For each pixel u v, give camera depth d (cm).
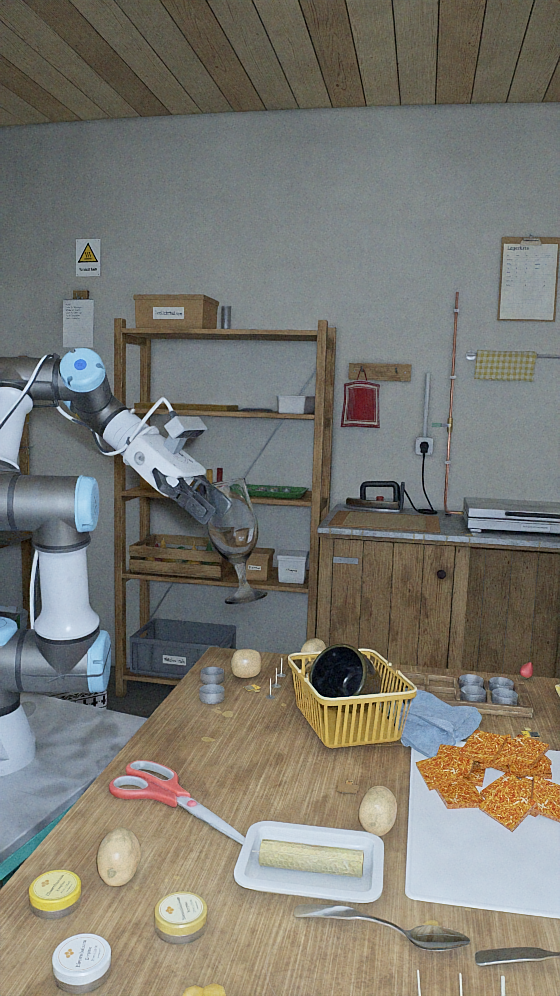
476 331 291.1
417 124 284.6
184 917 59.9
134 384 321.5
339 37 230.4
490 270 286.9
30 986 53.9
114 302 318.2
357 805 81.3
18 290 326.1
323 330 270.9
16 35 232.2
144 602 329.7
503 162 280.5
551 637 299.9
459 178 284.4
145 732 97.5
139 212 310.7
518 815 76.7
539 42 227.1
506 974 56.7
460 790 83.2
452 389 293.2
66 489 92.4
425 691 107.4
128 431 110.2
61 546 93.7
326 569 260.0
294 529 316.5
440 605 252.2
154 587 332.8
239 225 303.4
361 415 296.3
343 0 207.5
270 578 300.0
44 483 92.7
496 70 249.3
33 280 324.1
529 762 84.7
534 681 119.2
